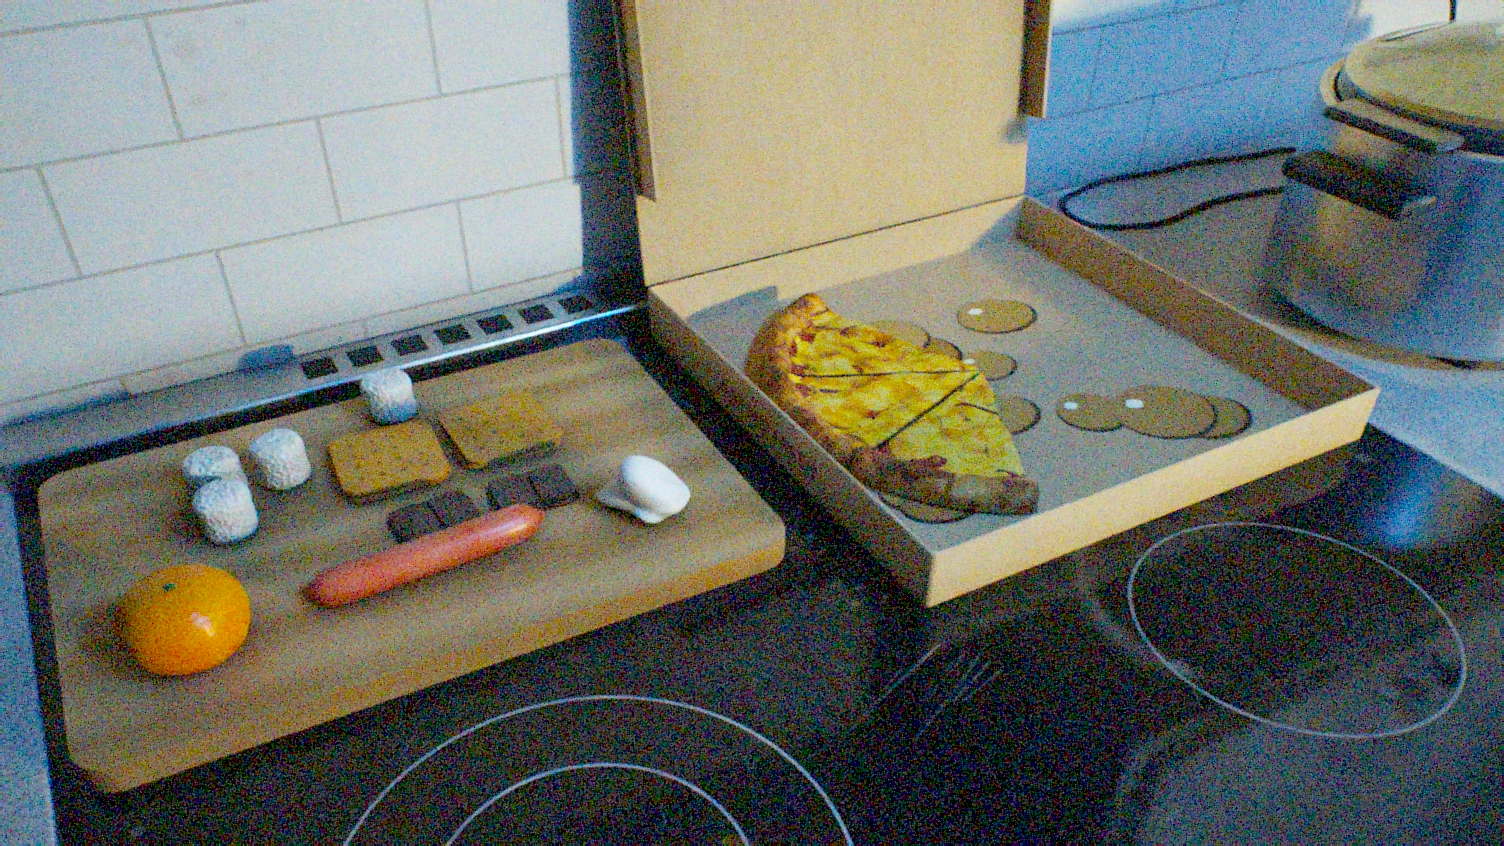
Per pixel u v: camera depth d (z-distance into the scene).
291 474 0.685
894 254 0.933
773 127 0.832
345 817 0.530
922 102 0.881
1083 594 0.646
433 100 0.752
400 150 0.760
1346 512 0.702
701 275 0.856
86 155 0.675
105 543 0.654
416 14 0.717
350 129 0.737
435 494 0.689
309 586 0.609
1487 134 0.734
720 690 0.591
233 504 0.639
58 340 0.726
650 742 0.564
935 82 0.878
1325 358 0.764
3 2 0.615
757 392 0.734
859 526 0.672
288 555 0.646
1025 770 0.551
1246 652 0.611
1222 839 0.521
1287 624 0.628
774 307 0.893
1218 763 0.554
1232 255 0.966
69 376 0.742
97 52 0.648
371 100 0.733
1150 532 0.688
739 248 0.864
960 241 0.959
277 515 0.674
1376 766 0.553
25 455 0.714
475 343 0.817
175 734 0.546
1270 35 1.082
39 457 0.714
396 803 0.536
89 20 0.638
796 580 0.655
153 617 0.549
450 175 0.786
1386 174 0.768
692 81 0.788
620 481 0.648
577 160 0.824
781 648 0.614
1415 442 0.758
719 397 0.789
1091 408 0.784
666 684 0.594
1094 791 0.542
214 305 0.760
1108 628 0.625
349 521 0.669
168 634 0.548
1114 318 0.879
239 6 0.668
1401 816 0.531
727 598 0.644
